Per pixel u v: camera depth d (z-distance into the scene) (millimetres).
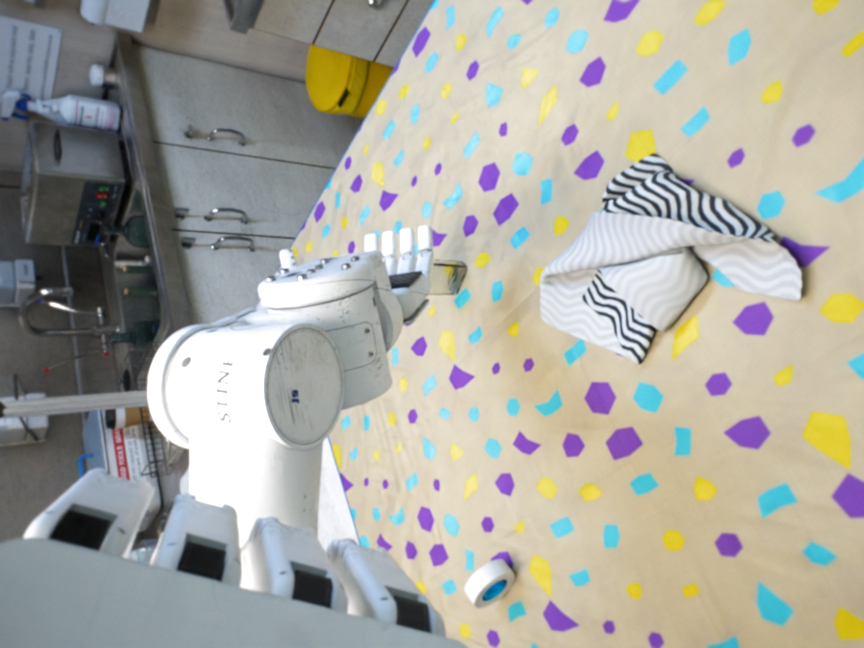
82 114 1822
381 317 539
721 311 550
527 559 731
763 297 522
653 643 605
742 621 538
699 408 566
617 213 577
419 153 882
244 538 366
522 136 730
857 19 467
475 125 792
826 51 483
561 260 646
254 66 2133
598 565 654
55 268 2031
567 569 685
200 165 1786
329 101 1929
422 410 883
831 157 482
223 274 1626
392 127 932
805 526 499
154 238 1609
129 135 1785
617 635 636
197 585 97
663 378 594
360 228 1003
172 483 1512
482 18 780
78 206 1790
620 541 633
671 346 587
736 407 540
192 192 1718
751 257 525
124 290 1740
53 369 1861
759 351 525
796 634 504
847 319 474
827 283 485
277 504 374
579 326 668
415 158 889
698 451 568
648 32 602
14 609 82
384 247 690
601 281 639
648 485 607
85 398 1013
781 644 513
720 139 549
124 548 108
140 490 140
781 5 508
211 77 2012
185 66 1976
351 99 1918
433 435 864
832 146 481
